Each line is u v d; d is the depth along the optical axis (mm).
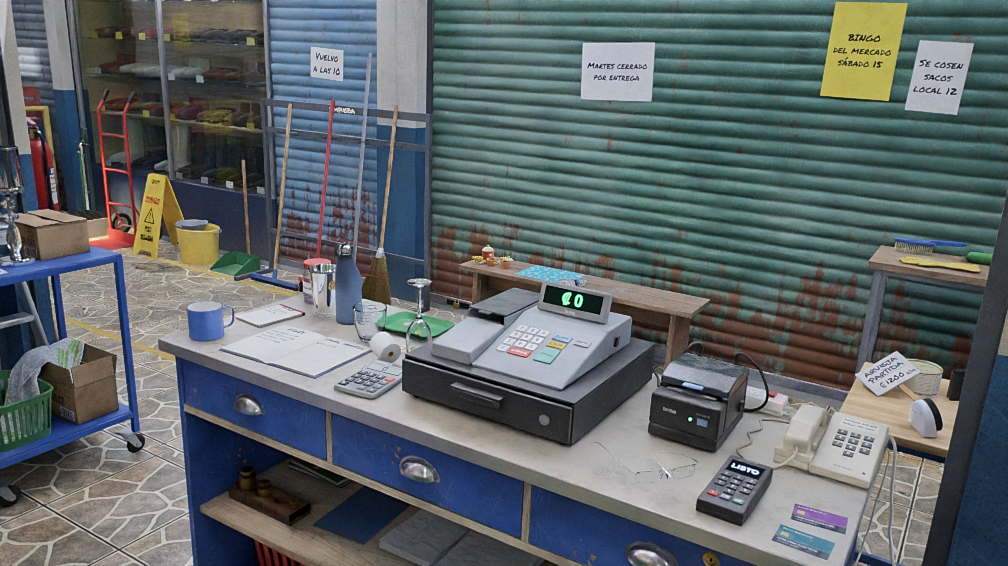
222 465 2174
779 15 3751
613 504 1348
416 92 4841
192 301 5064
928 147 3540
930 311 3689
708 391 1530
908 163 3597
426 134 4755
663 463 1466
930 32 3442
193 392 1987
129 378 3067
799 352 4060
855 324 3880
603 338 1656
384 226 4928
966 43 3374
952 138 3488
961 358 3664
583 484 1382
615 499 1343
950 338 3671
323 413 1740
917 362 2141
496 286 4597
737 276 4143
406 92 4875
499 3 4522
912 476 3278
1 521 2707
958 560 1657
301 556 1940
